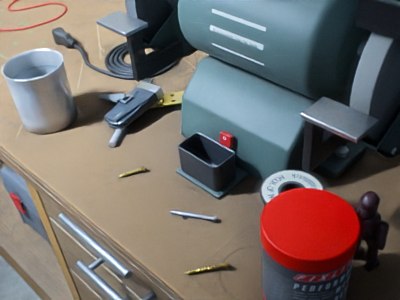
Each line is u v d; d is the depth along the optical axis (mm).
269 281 429
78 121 695
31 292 1573
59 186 600
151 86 688
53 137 672
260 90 564
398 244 500
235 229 530
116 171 612
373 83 415
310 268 384
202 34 557
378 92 425
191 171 579
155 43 625
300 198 425
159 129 668
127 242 528
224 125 587
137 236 533
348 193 556
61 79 651
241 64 549
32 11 975
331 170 570
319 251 383
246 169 588
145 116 692
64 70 658
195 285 482
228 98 585
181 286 482
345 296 440
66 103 671
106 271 813
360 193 555
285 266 393
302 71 480
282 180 515
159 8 621
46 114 659
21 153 652
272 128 548
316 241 390
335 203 418
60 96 658
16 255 1430
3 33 914
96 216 559
